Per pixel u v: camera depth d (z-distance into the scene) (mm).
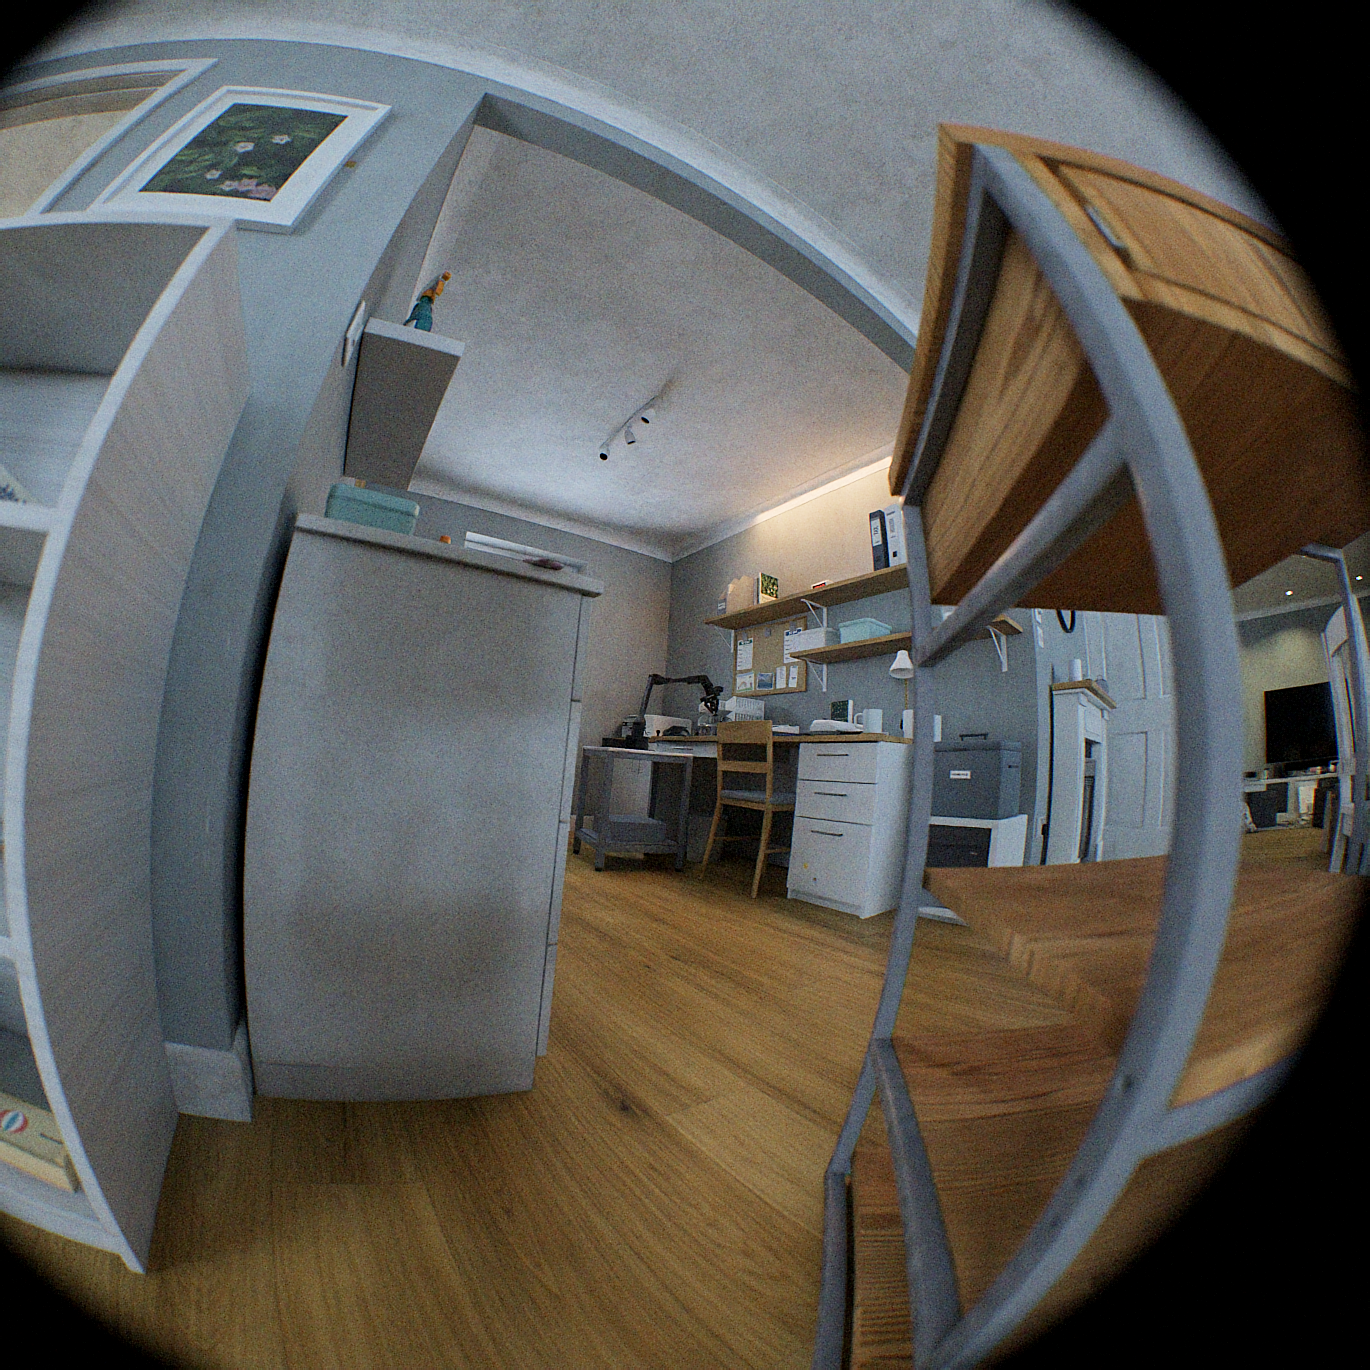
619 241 1540
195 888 485
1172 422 101
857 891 1753
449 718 708
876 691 2506
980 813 1558
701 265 1605
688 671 4071
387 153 691
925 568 553
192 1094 404
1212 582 91
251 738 672
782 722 3095
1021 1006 788
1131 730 2013
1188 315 93
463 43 737
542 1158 502
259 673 677
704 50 735
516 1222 369
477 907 689
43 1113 187
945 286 274
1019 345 231
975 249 215
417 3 577
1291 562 1580
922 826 500
